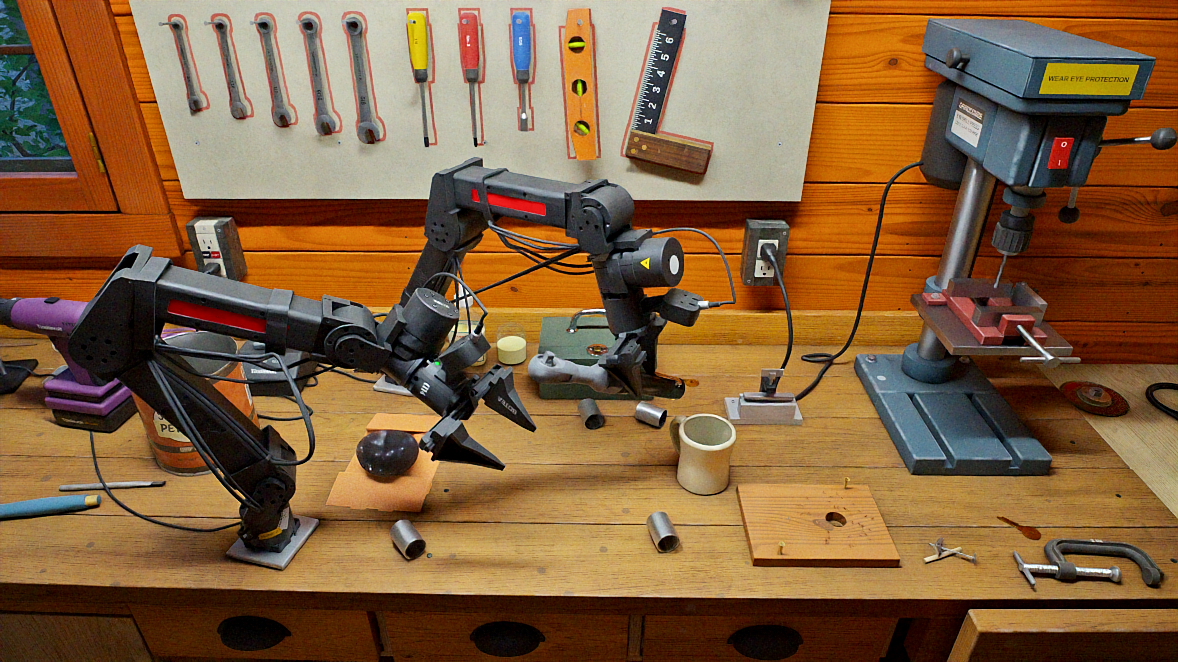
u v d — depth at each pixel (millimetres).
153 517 1015
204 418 833
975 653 876
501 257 1351
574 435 1175
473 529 998
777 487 1046
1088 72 839
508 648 964
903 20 1129
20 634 1014
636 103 1170
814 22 1103
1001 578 921
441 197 1003
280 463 853
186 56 1136
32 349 1402
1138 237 1307
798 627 971
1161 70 1158
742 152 1208
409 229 1325
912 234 1313
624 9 1099
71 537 981
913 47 1150
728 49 1125
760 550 943
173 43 1133
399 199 1296
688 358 1374
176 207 1310
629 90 1160
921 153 1237
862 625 967
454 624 980
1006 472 1084
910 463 1088
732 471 1100
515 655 969
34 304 1096
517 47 1101
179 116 1192
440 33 1121
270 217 1318
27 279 1391
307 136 1206
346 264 1364
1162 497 1101
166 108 1186
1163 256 1325
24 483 1073
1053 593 900
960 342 1010
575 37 1120
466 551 964
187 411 822
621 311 947
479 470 1102
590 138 1167
